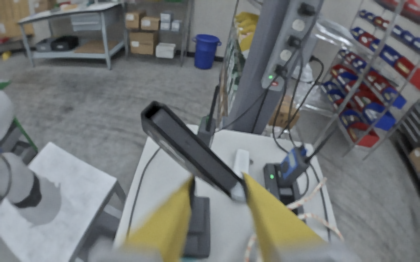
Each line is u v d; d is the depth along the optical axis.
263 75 0.537
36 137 1.346
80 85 1.977
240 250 0.327
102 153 1.407
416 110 1.812
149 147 0.463
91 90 1.939
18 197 0.281
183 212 0.107
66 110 1.654
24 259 0.283
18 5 1.748
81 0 1.784
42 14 1.615
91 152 1.390
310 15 0.338
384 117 1.362
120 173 1.323
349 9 1.946
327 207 0.420
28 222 0.359
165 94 2.084
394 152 2.219
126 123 1.681
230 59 1.644
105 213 0.819
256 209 0.099
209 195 0.403
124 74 2.263
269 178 0.421
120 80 2.155
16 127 0.930
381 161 1.980
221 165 0.127
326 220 0.390
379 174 1.793
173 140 0.115
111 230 0.769
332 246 0.050
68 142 1.401
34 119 1.480
